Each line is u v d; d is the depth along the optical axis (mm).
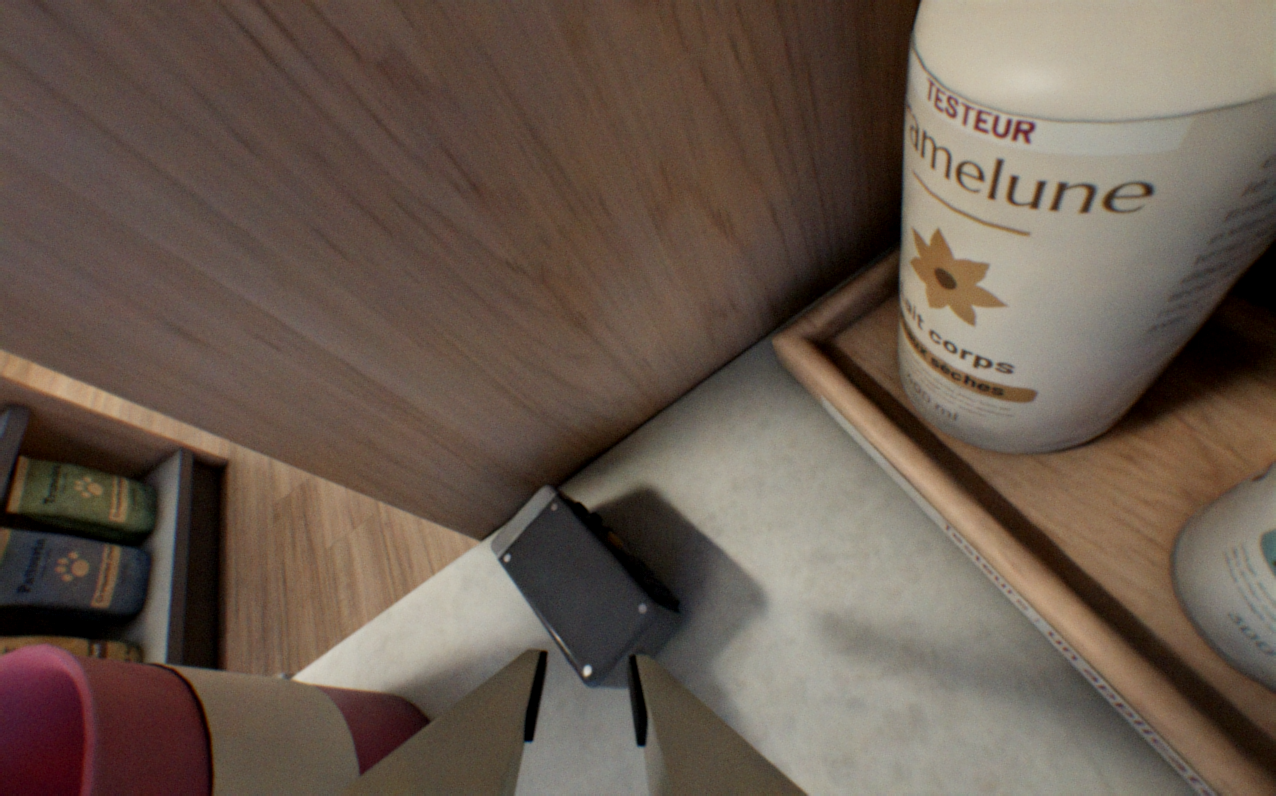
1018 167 93
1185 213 89
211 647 1553
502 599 243
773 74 161
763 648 192
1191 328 123
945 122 100
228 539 1781
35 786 172
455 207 145
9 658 148
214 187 118
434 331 169
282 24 105
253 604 1595
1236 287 183
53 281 117
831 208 213
